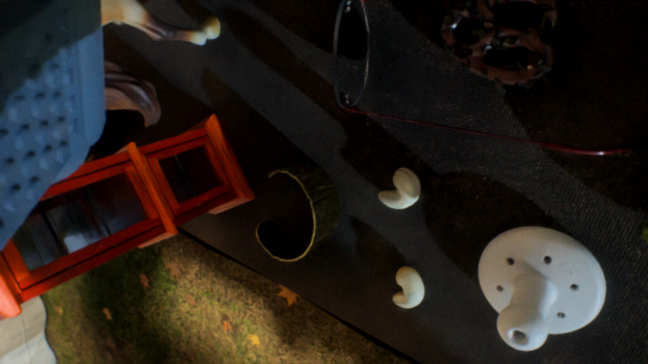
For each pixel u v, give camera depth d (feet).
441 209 0.802
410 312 0.911
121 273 6.192
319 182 0.885
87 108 0.225
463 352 0.873
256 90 0.942
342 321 1.036
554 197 0.693
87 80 0.216
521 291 0.669
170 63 1.056
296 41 0.852
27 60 0.169
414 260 0.866
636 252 0.657
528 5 0.630
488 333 0.830
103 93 0.235
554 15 0.597
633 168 0.625
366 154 0.849
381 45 0.765
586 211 0.675
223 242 1.161
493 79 0.664
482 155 0.732
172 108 1.103
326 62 0.832
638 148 0.592
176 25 1.007
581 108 0.636
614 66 0.600
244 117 0.985
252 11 0.885
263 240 0.988
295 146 0.934
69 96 0.209
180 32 0.854
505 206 0.739
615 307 0.697
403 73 0.760
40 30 0.174
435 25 0.707
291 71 0.880
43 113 0.185
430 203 0.810
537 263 0.697
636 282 0.669
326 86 0.849
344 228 0.933
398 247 0.877
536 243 0.695
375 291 0.942
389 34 0.751
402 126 0.792
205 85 1.017
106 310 6.819
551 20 0.600
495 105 0.697
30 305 7.776
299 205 0.980
